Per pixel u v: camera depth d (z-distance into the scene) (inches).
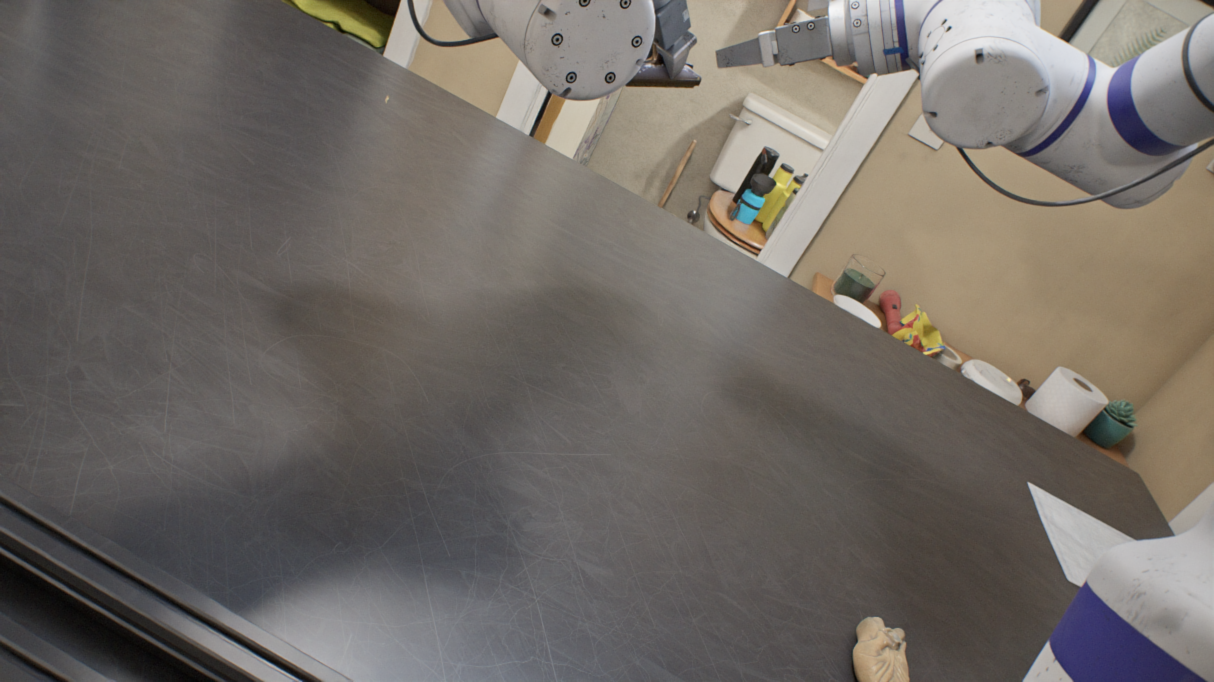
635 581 27.11
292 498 23.75
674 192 149.98
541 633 23.74
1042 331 70.43
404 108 52.15
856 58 32.79
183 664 18.27
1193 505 58.61
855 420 44.10
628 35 23.30
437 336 33.49
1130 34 59.86
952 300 71.29
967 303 71.07
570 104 79.74
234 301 29.70
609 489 30.38
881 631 28.68
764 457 36.96
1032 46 26.54
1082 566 41.81
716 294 49.75
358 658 20.62
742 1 134.13
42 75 36.44
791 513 34.29
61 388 23.26
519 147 55.49
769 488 35.10
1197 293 66.06
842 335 53.43
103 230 29.67
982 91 27.00
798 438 39.75
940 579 35.16
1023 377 72.46
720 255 55.52
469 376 32.25
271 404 26.39
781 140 133.74
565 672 23.00
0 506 18.59
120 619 18.28
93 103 36.41
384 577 22.94
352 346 30.58
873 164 68.35
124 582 18.25
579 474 30.33
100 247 28.85
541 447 30.64
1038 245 67.67
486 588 24.19
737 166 137.48
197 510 22.03
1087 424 65.84
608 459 31.83
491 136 54.86
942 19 28.83
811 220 70.93
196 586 20.26
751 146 135.42
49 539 18.27
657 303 45.10
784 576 30.71
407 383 30.24
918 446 44.91
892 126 66.78
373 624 21.59
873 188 69.13
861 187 69.34
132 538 20.53
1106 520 48.03
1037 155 29.03
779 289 55.20
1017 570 38.67
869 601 31.73
